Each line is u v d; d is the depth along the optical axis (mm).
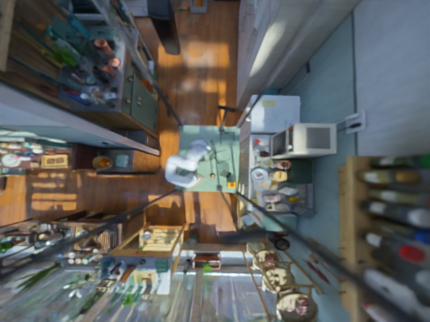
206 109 1897
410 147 481
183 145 942
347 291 661
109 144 1036
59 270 1438
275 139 943
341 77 753
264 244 1460
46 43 846
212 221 1795
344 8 700
